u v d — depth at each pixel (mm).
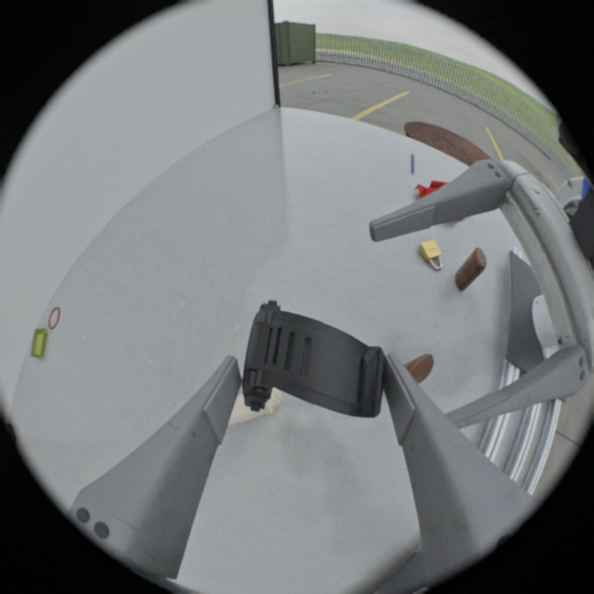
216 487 246
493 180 79
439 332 347
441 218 103
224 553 181
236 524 215
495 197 87
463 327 348
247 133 693
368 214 470
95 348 341
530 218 74
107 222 511
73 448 233
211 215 482
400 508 219
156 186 569
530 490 143
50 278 379
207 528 206
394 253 421
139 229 482
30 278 305
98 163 378
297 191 508
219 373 80
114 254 451
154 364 333
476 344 332
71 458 219
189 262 424
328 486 249
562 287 59
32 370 298
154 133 483
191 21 234
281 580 153
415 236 442
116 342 349
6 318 230
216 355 341
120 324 366
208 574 146
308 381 65
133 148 454
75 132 251
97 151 353
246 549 190
